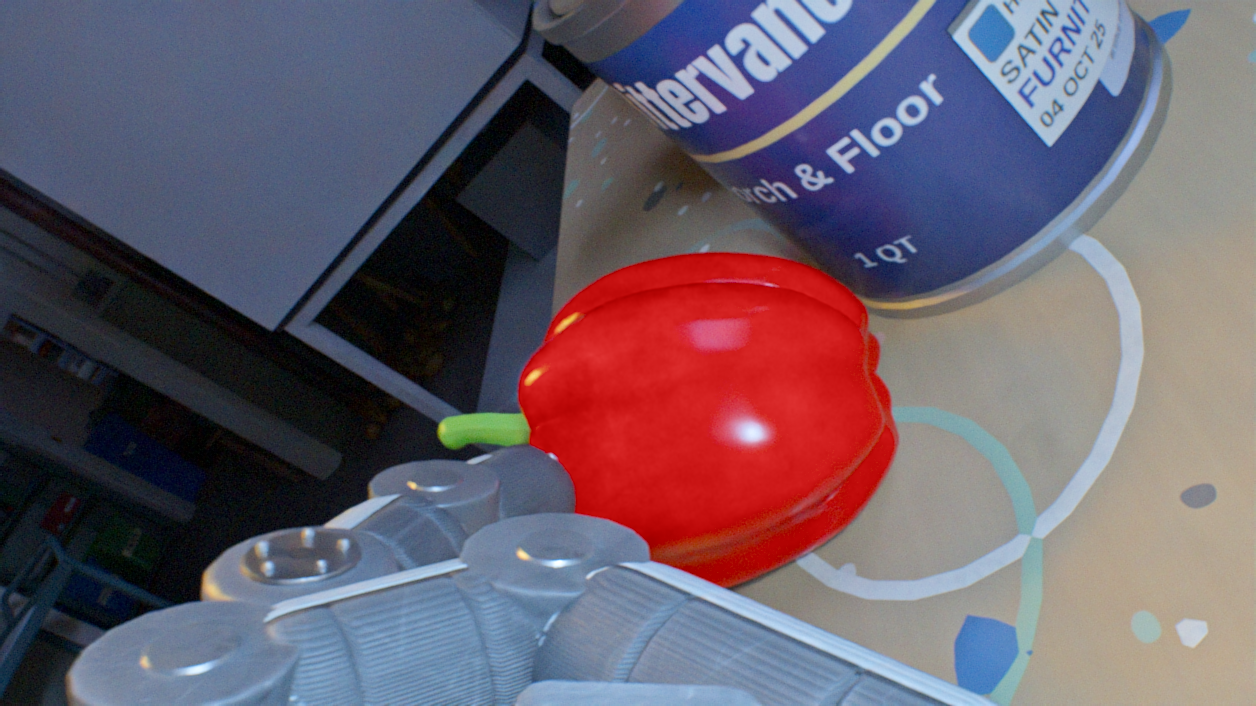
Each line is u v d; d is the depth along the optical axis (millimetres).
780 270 216
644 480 201
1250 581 155
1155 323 196
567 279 484
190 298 3918
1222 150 207
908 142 211
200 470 6552
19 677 2732
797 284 215
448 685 96
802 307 208
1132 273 208
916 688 85
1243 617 152
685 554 214
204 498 6176
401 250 4335
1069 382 205
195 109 1826
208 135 1861
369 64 1760
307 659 92
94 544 6035
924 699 83
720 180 250
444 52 1742
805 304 209
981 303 240
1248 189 196
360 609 98
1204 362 183
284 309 2136
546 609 103
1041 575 184
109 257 3771
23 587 5295
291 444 3988
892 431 220
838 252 246
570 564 110
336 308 4406
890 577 214
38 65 1774
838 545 232
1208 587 159
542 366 216
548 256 2691
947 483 216
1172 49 237
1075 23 210
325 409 4231
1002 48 202
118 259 3786
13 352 6499
